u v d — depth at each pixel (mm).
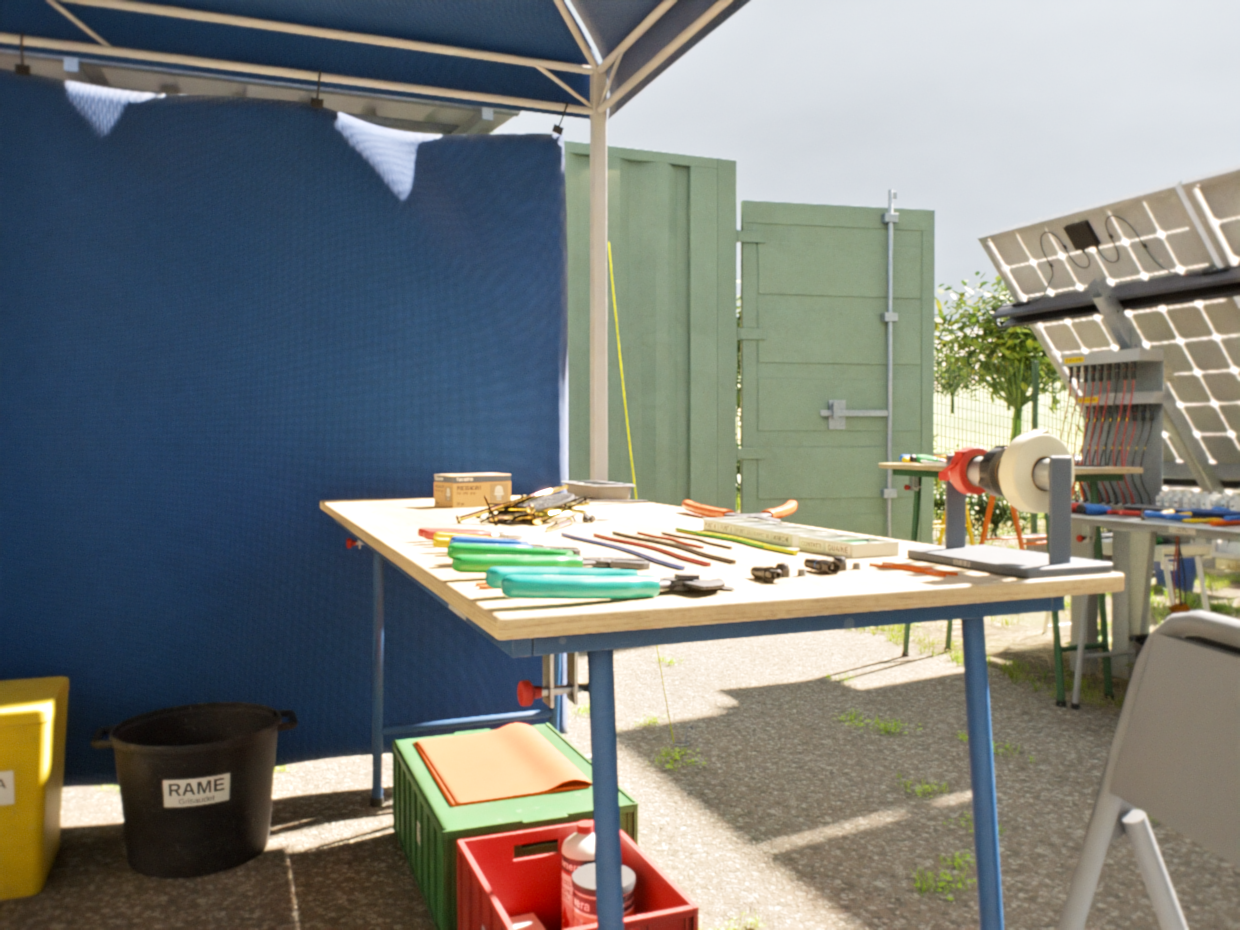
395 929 1931
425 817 2043
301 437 2649
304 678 2675
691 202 5331
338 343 2678
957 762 2918
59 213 2417
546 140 2871
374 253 2684
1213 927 1927
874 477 5670
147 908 2014
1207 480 4072
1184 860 2236
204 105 2534
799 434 5579
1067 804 2586
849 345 5622
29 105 2387
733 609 963
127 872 2182
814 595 1000
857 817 2503
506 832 1907
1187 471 4250
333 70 2688
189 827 2144
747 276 5491
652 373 5277
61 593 2457
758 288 5506
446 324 2736
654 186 5254
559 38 2843
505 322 2791
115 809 2555
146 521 2488
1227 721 799
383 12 2658
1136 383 3868
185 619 2526
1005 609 1165
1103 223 3849
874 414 5623
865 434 5660
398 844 2339
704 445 5389
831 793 2674
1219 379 3925
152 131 2496
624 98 2838
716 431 5415
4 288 2384
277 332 2604
